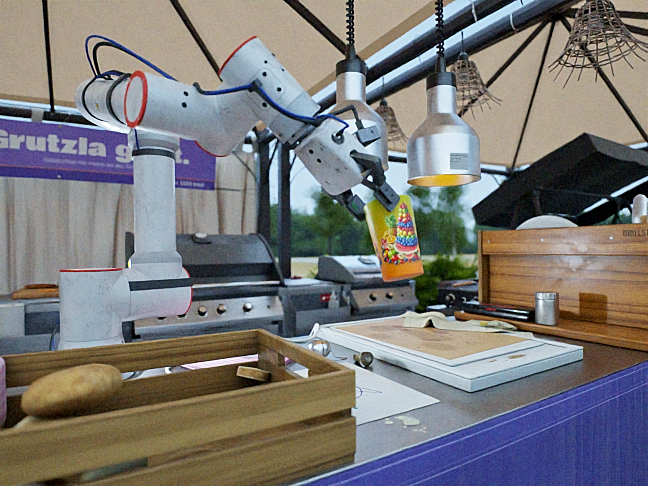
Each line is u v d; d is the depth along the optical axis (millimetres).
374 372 865
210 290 2371
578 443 738
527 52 3231
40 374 587
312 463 469
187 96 570
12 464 324
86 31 2224
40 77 2391
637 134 3587
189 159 3033
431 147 962
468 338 1045
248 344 754
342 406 491
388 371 871
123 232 2915
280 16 1999
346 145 590
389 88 2215
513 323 1303
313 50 2123
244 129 630
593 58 3115
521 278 1473
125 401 646
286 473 452
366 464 496
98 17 2175
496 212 3234
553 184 3469
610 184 3760
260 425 437
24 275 2581
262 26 2107
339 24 1894
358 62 995
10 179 2577
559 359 879
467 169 952
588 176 3436
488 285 1598
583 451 748
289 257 3442
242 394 427
